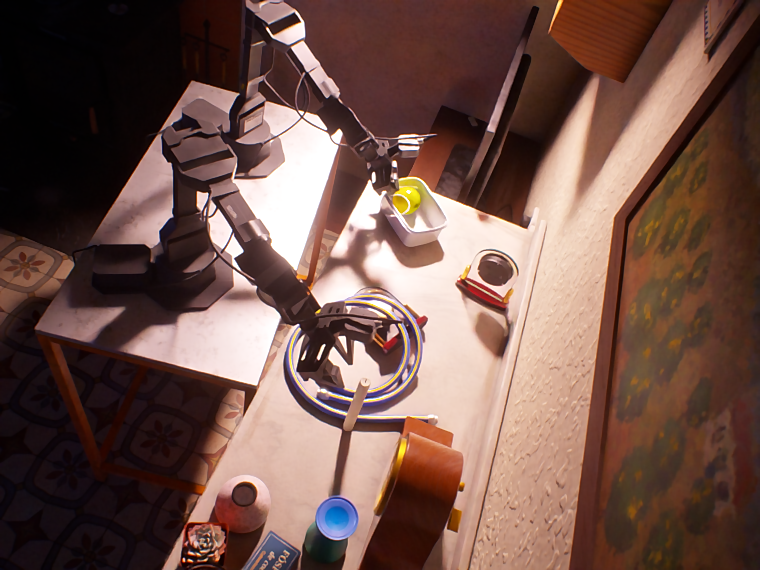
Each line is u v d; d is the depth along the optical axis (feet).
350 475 3.949
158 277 4.564
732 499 1.489
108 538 6.198
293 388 4.226
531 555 2.706
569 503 2.518
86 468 6.545
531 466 3.199
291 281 3.179
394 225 5.245
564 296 3.900
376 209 5.384
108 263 4.427
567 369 3.246
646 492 1.905
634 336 2.483
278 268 3.198
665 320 2.255
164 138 3.461
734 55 2.494
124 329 4.345
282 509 3.742
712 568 1.463
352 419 3.974
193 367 4.281
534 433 3.376
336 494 3.860
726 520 1.481
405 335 4.424
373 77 8.253
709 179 2.361
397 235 5.254
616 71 4.587
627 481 2.056
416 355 4.436
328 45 8.122
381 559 3.490
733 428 1.596
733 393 1.656
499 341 4.812
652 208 2.870
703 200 2.339
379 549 3.481
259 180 5.450
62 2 7.219
